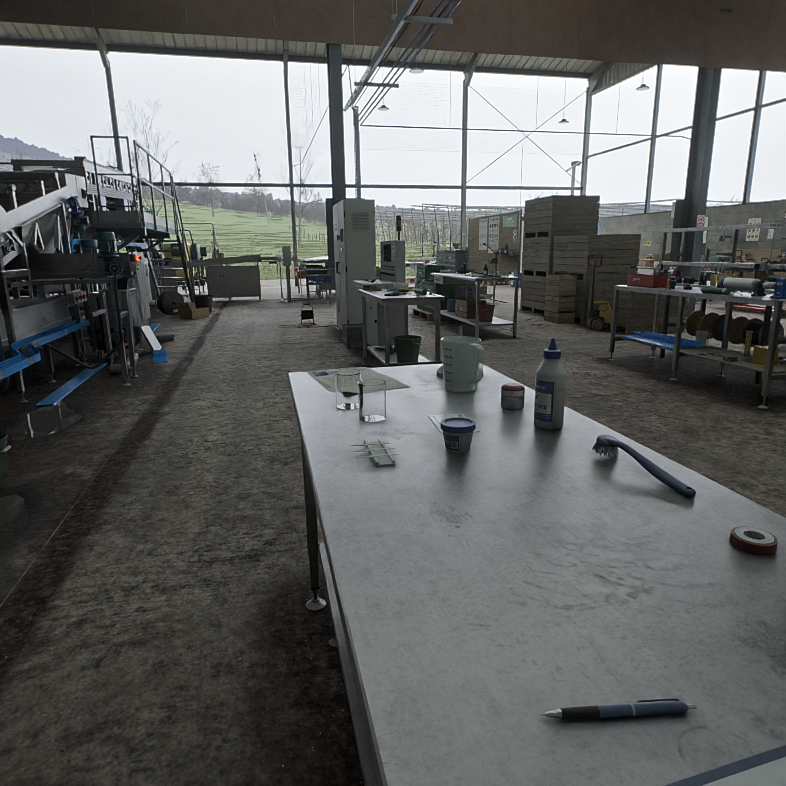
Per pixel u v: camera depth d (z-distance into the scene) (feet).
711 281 19.752
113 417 15.390
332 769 4.857
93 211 26.316
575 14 30.199
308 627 6.694
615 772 1.499
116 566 8.055
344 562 2.526
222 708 5.522
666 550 2.589
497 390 5.549
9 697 5.696
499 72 71.562
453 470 3.558
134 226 26.856
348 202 25.856
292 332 31.050
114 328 23.018
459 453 3.844
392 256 22.375
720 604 2.194
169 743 5.136
